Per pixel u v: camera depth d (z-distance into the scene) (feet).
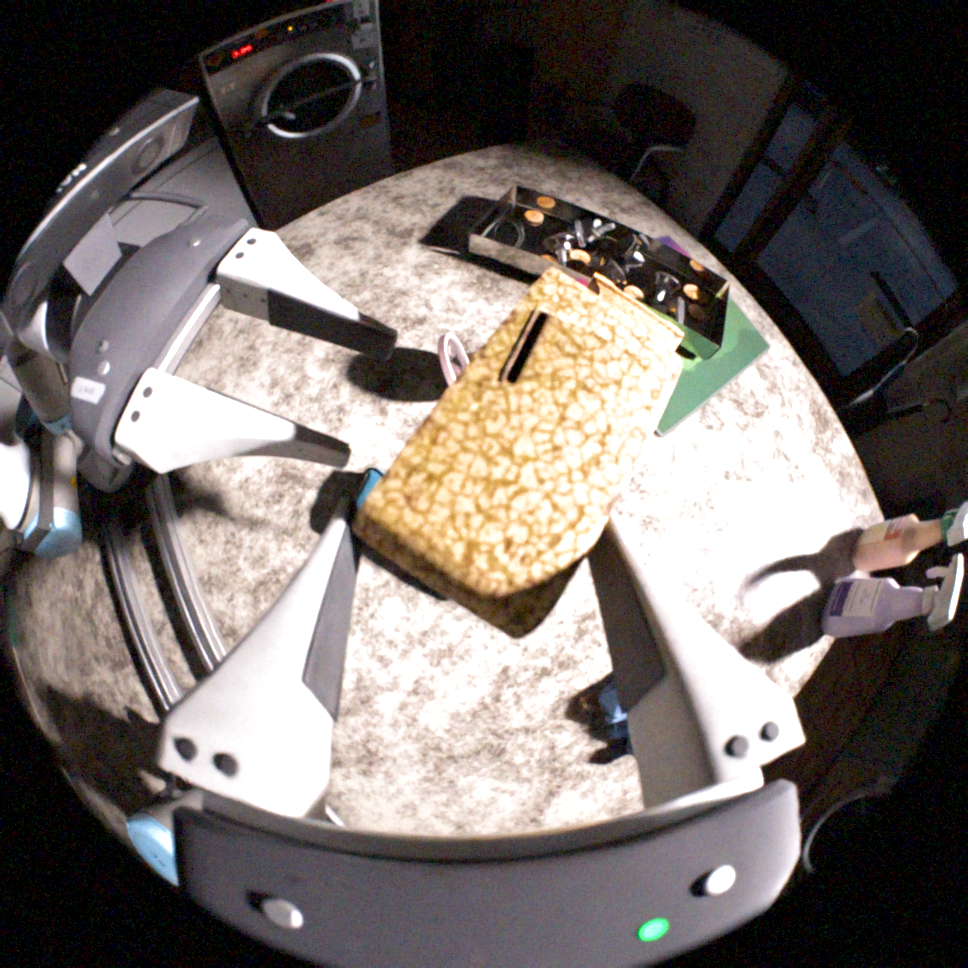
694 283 1.696
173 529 1.254
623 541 0.317
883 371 3.478
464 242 1.726
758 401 1.589
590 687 1.261
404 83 6.513
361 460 1.431
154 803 0.496
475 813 1.109
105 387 0.275
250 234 0.397
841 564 1.402
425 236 1.731
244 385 1.492
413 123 6.643
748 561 1.394
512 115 5.588
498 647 1.290
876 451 4.156
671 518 1.427
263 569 1.311
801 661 1.279
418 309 1.607
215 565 1.299
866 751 2.823
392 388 1.507
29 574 1.127
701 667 0.210
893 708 2.968
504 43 3.899
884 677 3.819
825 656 4.014
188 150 2.219
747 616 1.336
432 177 1.883
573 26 2.733
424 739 1.189
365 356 1.540
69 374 0.252
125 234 2.407
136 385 0.319
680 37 2.098
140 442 0.295
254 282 0.396
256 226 3.943
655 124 3.893
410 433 1.464
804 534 1.434
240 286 0.401
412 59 5.417
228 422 0.351
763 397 1.598
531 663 1.279
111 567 1.153
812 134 2.030
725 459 1.501
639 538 1.403
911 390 2.964
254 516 1.358
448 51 5.007
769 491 1.477
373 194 1.829
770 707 0.174
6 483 0.432
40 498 0.583
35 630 1.034
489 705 1.235
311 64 2.067
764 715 0.170
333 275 1.651
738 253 5.027
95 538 1.266
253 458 1.414
